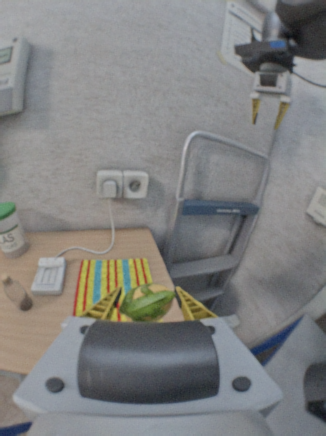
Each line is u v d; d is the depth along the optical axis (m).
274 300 0.539
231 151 0.488
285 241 0.512
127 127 0.360
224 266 0.665
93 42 0.194
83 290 0.303
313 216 0.369
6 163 0.288
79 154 0.360
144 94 0.319
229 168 0.528
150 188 0.485
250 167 0.553
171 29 0.210
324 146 0.309
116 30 0.187
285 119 0.429
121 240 0.478
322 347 0.232
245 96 0.375
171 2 0.144
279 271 0.532
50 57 0.181
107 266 0.376
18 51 0.112
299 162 0.421
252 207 0.558
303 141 0.384
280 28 0.093
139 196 0.442
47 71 0.202
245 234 0.660
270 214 0.581
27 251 0.355
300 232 0.447
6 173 0.302
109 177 0.383
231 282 0.820
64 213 0.438
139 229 0.544
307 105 0.315
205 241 0.723
